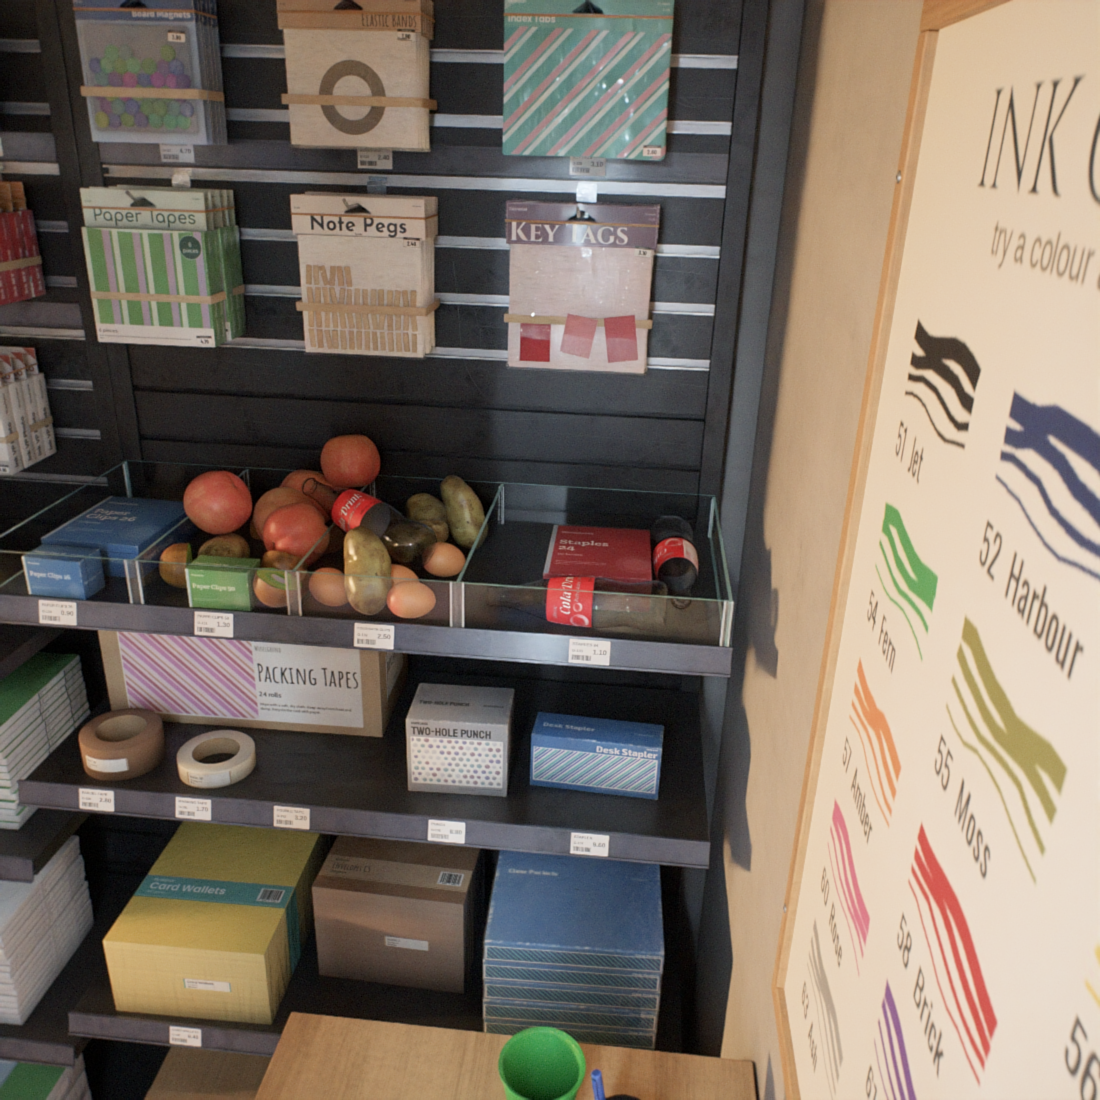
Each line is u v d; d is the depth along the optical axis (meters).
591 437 1.396
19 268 1.324
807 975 0.754
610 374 1.358
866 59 0.830
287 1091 1.016
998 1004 0.388
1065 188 0.375
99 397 1.444
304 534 1.216
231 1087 1.603
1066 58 0.382
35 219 1.357
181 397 1.436
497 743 1.242
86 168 1.319
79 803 1.263
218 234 1.261
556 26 1.106
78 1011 1.434
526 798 1.272
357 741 1.380
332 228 1.227
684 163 1.241
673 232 1.278
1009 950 0.381
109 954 1.395
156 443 1.468
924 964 0.481
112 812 1.258
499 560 1.312
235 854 1.559
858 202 0.825
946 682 0.476
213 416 1.442
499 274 1.322
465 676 1.555
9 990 1.461
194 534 1.355
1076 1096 0.321
